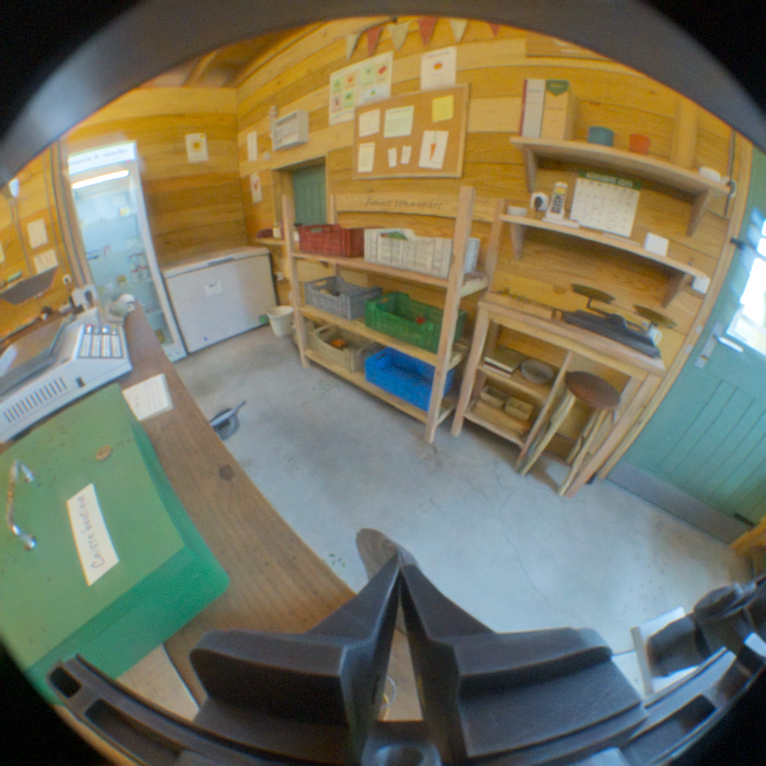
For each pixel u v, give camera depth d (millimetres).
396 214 1506
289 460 1440
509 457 1522
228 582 218
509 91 796
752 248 455
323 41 1056
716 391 793
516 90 777
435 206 1308
